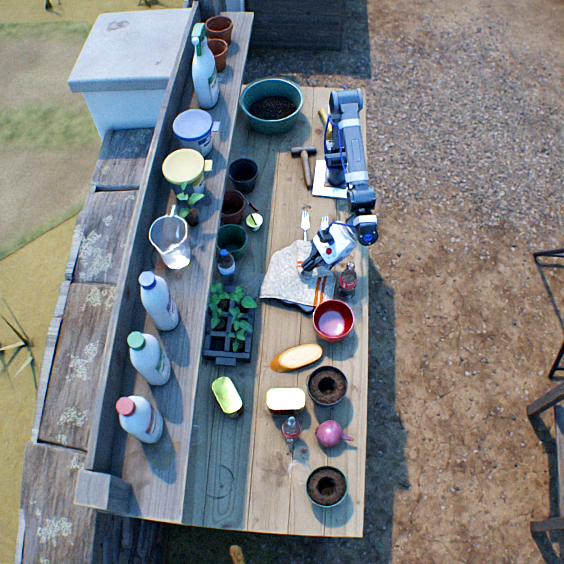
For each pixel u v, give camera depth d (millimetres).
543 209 2843
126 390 1178
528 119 3154
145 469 1099
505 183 2922
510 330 2528
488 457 2259
